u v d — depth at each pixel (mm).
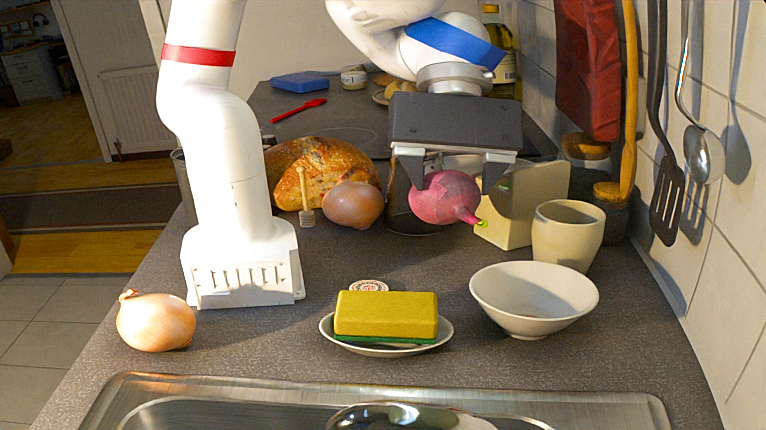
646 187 555
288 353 603
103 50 3458
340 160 833
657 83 363
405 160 586
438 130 563
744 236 337
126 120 3651
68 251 2890
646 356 454
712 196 391
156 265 834
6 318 2457
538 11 831
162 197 3221
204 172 631
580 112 590
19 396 1982
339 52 1577
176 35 651
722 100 328
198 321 692
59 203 3491
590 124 550
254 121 598
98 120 3794
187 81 669
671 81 424
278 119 1308
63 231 3108
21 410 1915
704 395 387
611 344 483
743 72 281
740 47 274
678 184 405
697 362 421
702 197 413
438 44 545
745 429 316
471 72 532
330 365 571
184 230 913
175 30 649
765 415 288
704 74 346
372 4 529
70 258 2817
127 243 2822
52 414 606
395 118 576
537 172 595
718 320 392
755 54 259
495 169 556
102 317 2298
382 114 1214
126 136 3728
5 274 2802
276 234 687
